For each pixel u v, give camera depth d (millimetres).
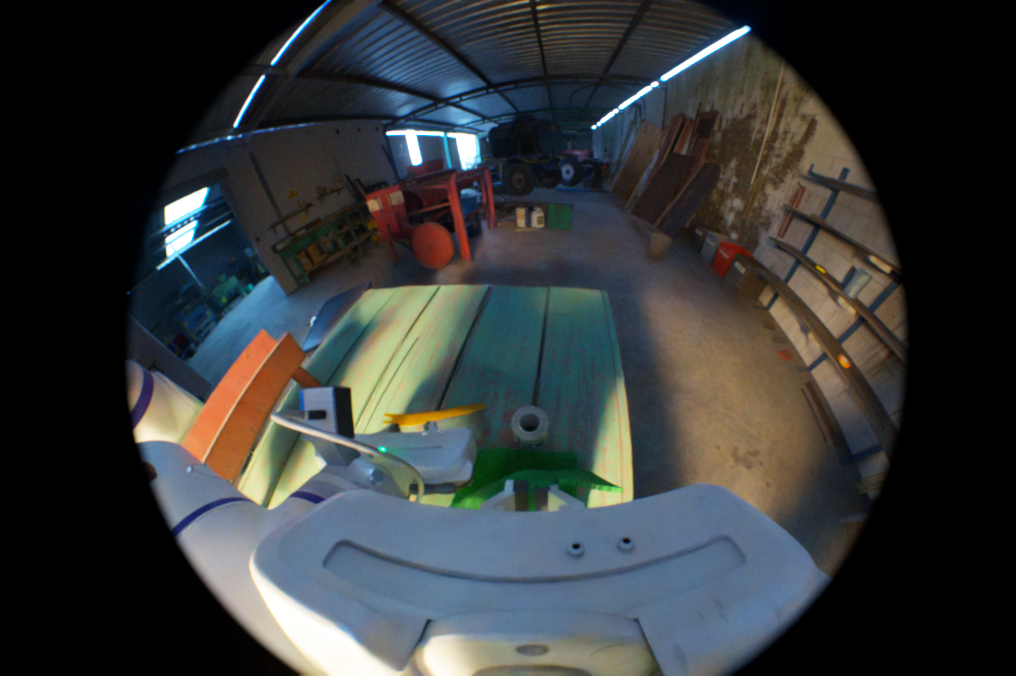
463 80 2682
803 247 904
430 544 55
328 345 471
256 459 242
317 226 2720
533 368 379
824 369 782
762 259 1523
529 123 3632
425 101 3333
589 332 428
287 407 339
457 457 182
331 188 2989
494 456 272
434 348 430
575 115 7266
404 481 167
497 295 536
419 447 200
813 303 901
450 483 160
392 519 65
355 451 136
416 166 2057
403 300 567
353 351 445
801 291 1031
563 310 479
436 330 467
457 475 172
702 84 1330
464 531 64
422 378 381
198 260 2649
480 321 474
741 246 1854
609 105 5108
